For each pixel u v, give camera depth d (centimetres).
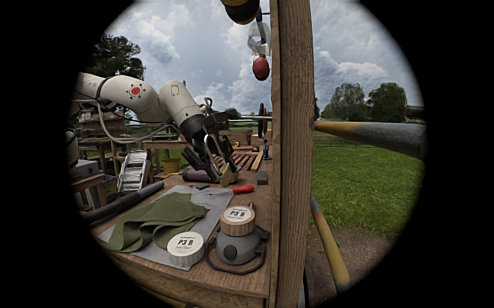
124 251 32.9
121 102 32.5
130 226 40.2
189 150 35.0
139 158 252.3
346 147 2025.9
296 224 24.6
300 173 23.4
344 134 40.1
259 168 104.7
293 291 26.5
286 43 21.3
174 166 273.0
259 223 47.4
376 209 564.7
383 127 24.3
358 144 2199.7
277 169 21.9
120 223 42.5
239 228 33.3
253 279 28.5
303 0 19.9
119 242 35.7
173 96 39.1
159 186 71.9
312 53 20.9
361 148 1901.8
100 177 145.5
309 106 21.9
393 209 546.2
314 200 83.3
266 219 49.3
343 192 745.1
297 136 22.8
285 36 21.2
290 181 23.8
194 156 35.0
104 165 278.2
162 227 43.2
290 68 21.7
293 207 24.3
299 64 21.4
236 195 66.7
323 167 1180.1
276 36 19.6
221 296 29.7
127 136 286.1
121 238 37.3
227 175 38.7
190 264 31.6
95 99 33.9
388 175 912.4
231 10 32.4
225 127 263.3
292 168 23.5
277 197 22.5
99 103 34.6
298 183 23.7
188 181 84.1
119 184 232.4
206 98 35.5
